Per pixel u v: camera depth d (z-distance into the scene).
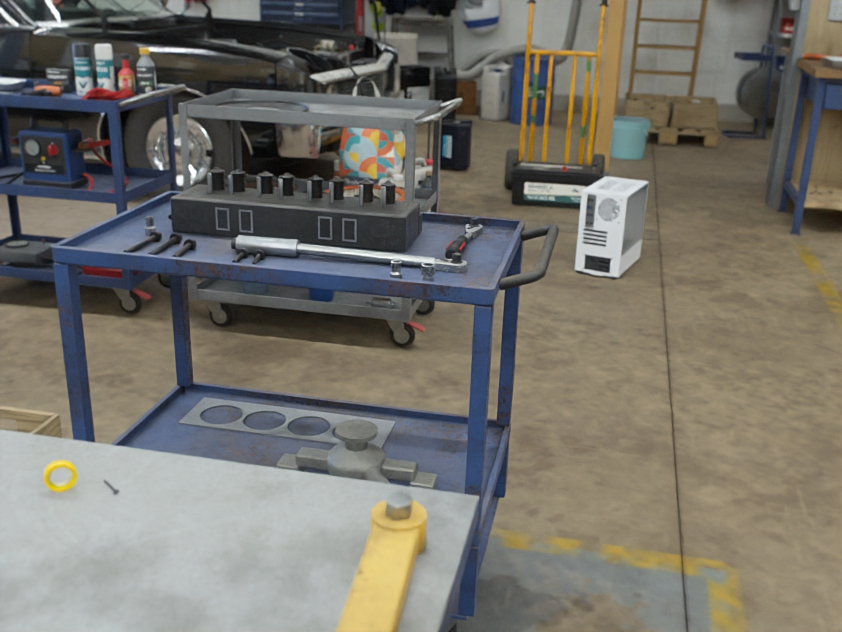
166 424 2.244
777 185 5.741
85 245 1.883
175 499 1.252
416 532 1.124
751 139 8.206
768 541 2.387
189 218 1.975
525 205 5.682
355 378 3.246
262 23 6.475
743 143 8.000
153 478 1.301
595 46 9.232
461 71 8.900
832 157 5.623
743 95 8.164
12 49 5.070
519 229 2.013
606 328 3.772
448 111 3.263
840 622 2.095
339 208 1.920
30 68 5.129
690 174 6.703
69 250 1.787
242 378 3.219
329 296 3.580
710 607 2.131
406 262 1.804
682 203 5.853
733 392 3.231
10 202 4.141
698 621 2.084
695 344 3.638
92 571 1.101
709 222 5.427
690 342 3.656
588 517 2.467
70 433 2.814
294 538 1.176
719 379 3.331
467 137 6.492
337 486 1.295
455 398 3.120
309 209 1.912
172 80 4.922
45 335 3.528
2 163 4.056
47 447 1.373
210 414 2.300
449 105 3.349
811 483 2.666
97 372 3.230
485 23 9.216
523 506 2.507
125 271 3.635
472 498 1.276
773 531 2.430
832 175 5.658
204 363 3.328
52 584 1.076
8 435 1.404
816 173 5.673
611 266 4.350
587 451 2.804
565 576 2.224
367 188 1.964
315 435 2.207
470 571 1.846
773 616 2.108
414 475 1.954
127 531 1.179
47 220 5.042
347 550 1.155
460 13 9.271
